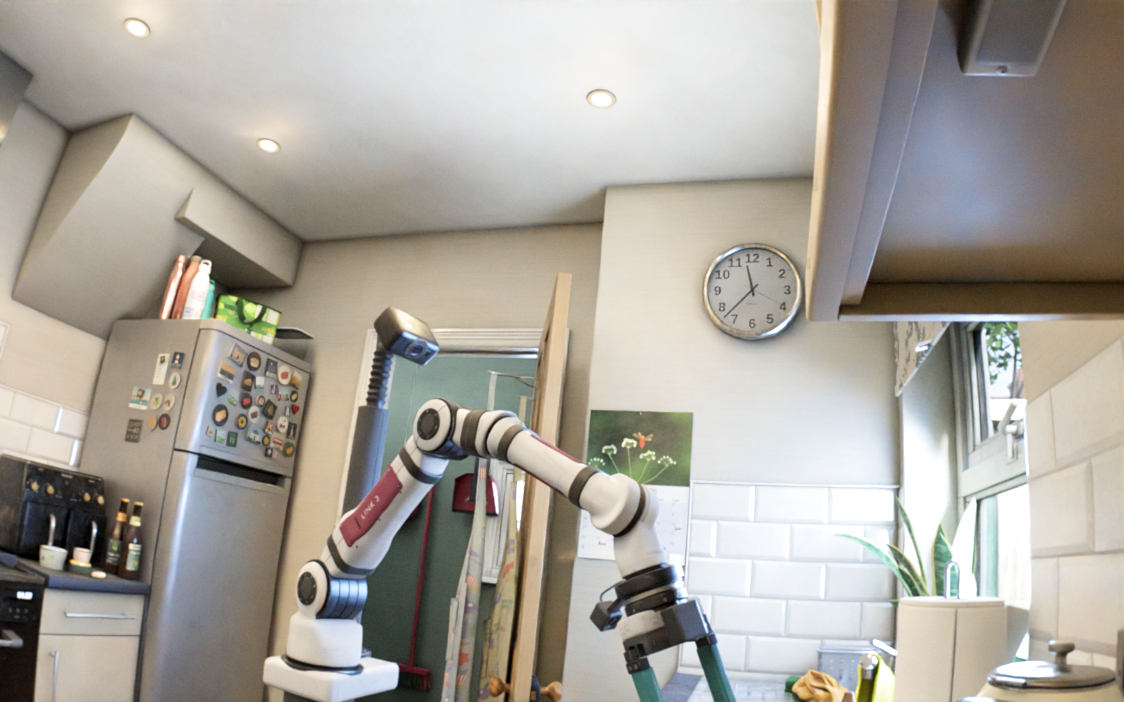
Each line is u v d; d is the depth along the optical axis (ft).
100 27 5.455
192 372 7.247
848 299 1.759
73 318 7.432
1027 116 1.048
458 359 12.222
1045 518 2.424
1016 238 1.462
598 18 5.278
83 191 6.709
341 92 6.486
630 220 7.606
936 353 5.941
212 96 6.598
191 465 6.919
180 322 7.568
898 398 6.122
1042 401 2.543
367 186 8.339
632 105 6.354
